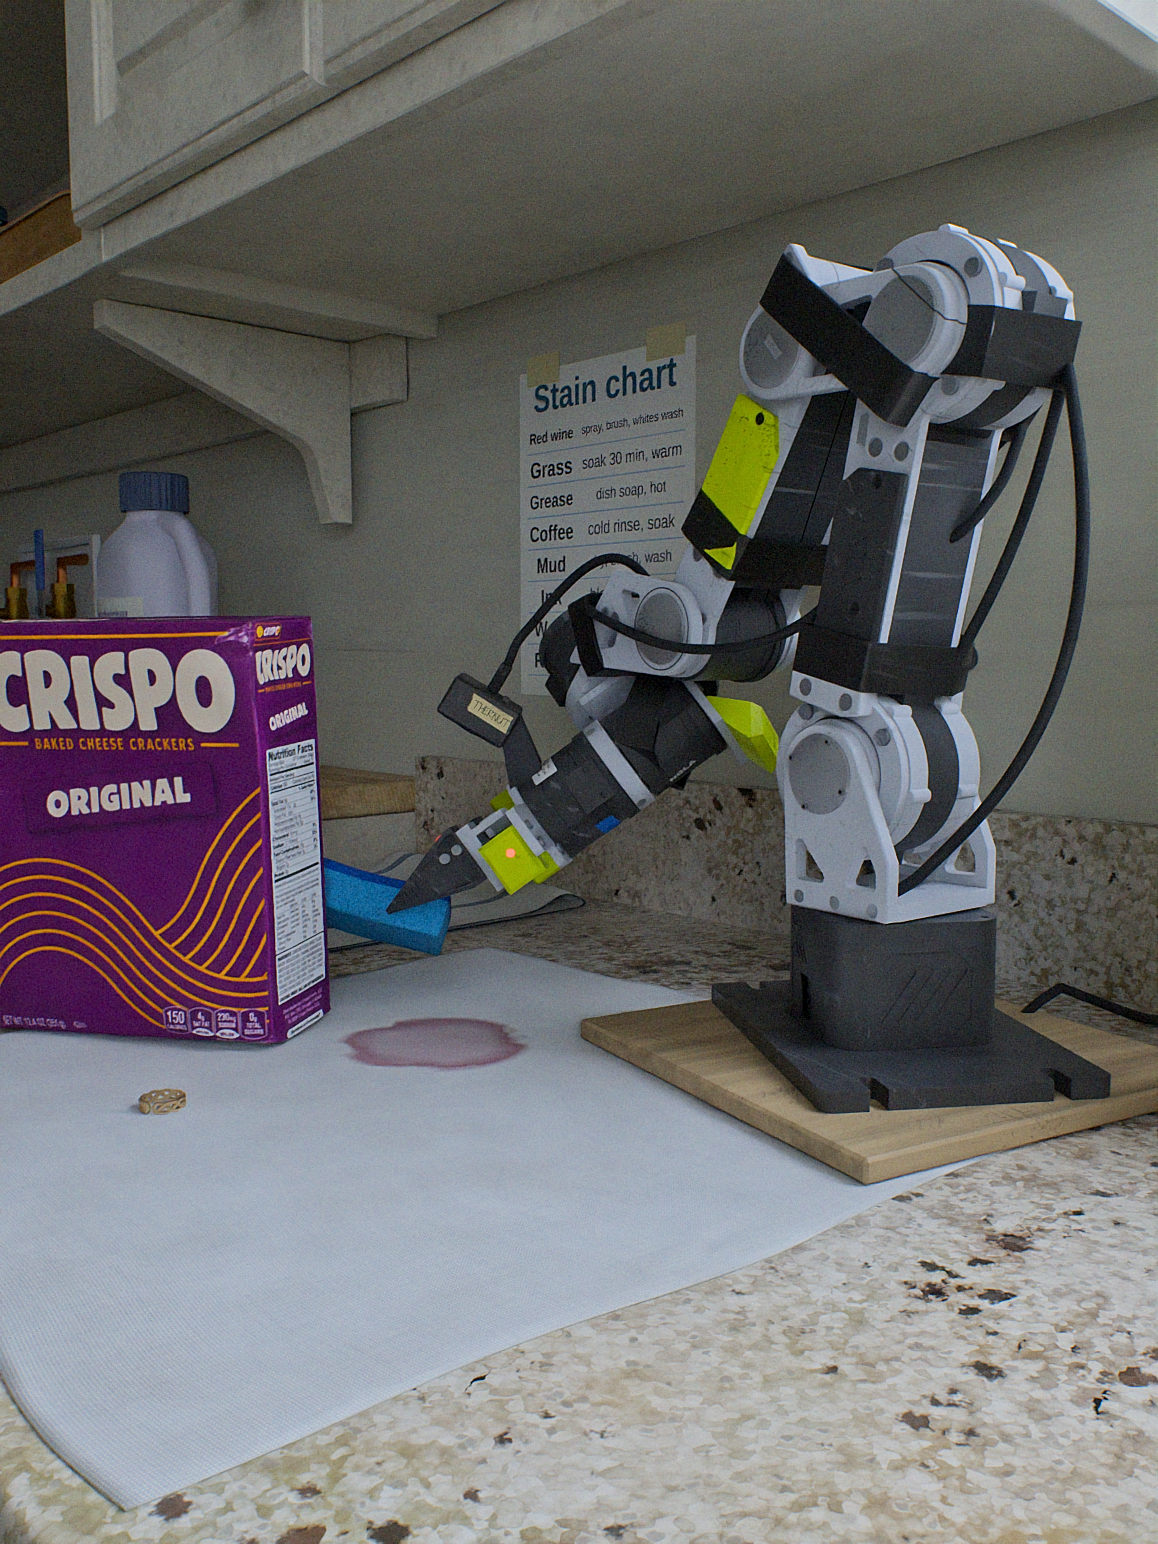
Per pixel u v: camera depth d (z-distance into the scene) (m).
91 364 1.378
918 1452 0.331
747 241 0.946
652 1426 0.342
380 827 1.229
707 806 0.977
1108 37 0.617
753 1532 0.301
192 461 1.566
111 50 0.922
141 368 1.398
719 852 0.971
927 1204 0.479
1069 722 0.792
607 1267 0.428
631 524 1.045
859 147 0.803
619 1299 0.407
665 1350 0.379
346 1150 0.530
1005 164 0.800
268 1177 0.503
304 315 1.129
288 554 1.422
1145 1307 0.404
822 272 0.609
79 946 0.672
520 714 0.742
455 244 0.994
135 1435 0.337
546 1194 0.487
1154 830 0.736
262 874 0.645
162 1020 0.663
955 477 0.591
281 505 1.427
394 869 1.145
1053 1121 0.538
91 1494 0.315
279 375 1.230
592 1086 0.607
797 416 0.623
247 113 0.782
